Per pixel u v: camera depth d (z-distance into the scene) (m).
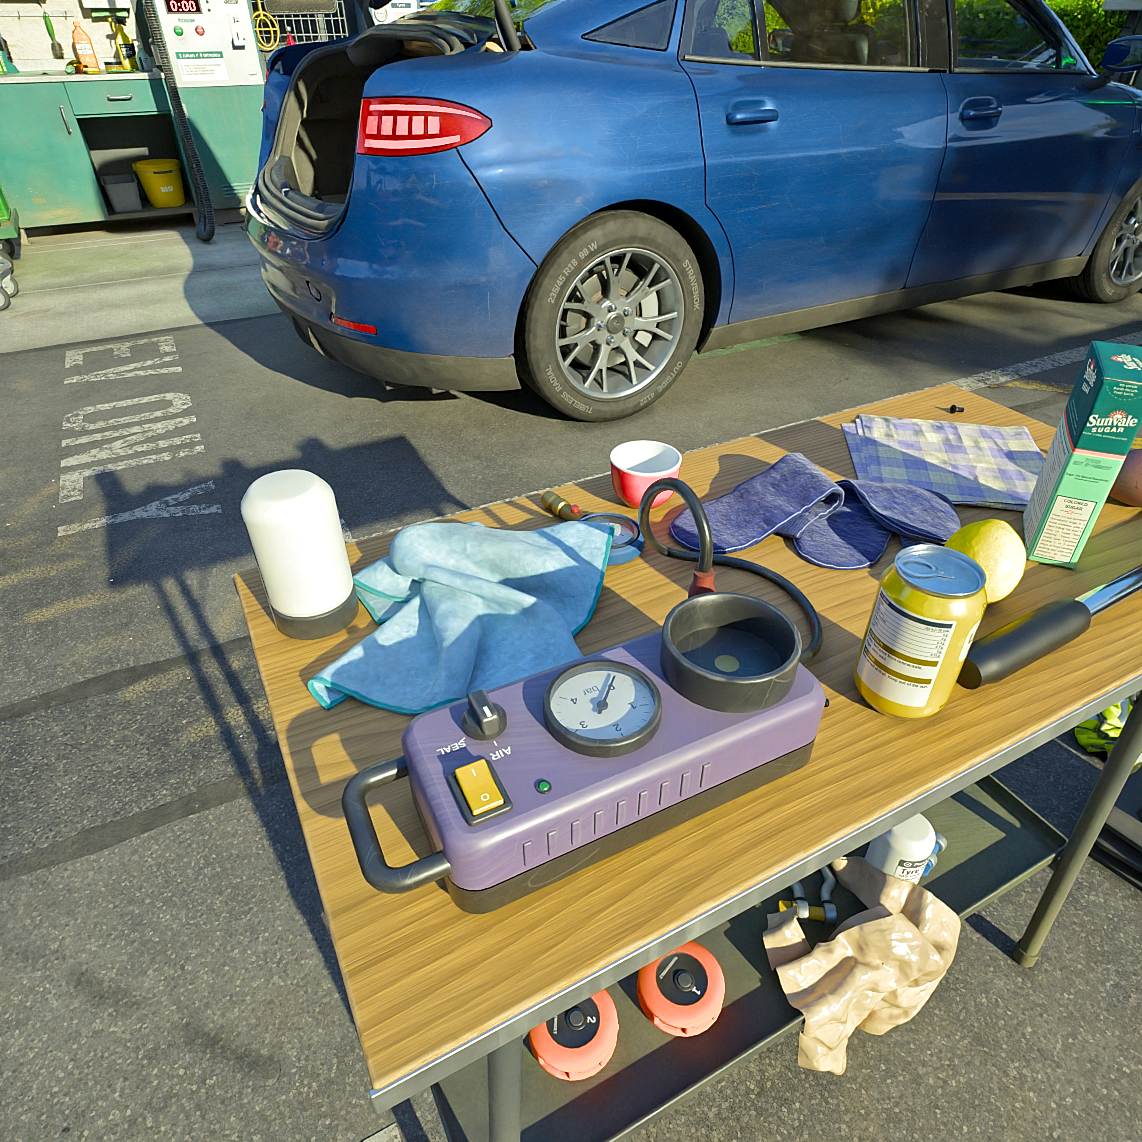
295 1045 1.064
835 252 2.752
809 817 0.473
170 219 5.351
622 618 0.629
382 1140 0.973
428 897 0.431
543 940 0.411
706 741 0.433
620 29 2.243
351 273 2.185
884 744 0.520
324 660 0.589
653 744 0.431
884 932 0.889
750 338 2.831
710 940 0.940
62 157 4.601
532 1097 0.804
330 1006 1.105
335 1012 1.099
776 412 2.743
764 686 0.440
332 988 1.126
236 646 1.734
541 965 0.400
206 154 4.942
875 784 0.493
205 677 1.654
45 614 1.829
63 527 2.137
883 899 0.935
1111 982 1.130
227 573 1.962
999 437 0.884
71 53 4.810
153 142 5.219
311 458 2.468
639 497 0.739
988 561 0.602
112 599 1.876
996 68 2.804
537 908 0.426
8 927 1.202
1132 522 0.745
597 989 0.409
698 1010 0.841
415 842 0.460
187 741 1.509
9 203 4.598
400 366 2.358
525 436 2.592
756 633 0.504
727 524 0.729
